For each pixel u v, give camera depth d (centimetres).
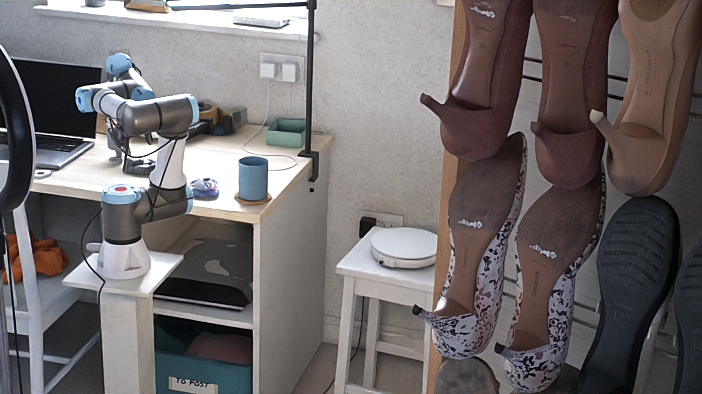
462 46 109.0
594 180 105.0
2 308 155.9
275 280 287.5
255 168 266.7
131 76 259.7
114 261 248.0
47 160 288.9
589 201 104.3
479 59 103.8
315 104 325.4
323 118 326.3
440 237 117.5
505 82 103.8
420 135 320.0
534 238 105.6
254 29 318.7
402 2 307.4
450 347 114.4
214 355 317.3
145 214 248.6
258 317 277.6
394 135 322.2
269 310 285.6
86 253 304.0
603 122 88.3
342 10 312.9
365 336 347.4
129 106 235.2
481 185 110.6
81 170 287.1
